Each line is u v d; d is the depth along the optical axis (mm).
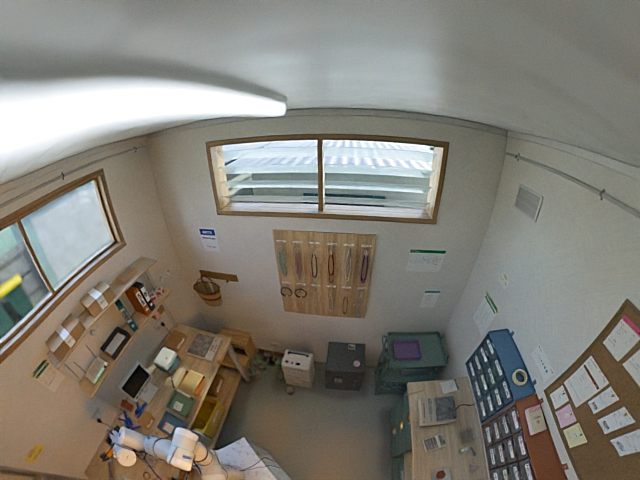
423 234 1525
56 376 469
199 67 221
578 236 556
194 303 2225
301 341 2301
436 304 1822
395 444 1306
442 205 1404
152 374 1300
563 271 642
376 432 1631
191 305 2167
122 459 326
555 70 98
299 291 1810
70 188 767
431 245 1556
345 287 1816
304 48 210
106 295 961
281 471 1183
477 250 1521
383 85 436
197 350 1584
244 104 398
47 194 588
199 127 1331
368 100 759
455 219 1435
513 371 759
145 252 1535
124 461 327
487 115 639
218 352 1638
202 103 270
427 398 1193
